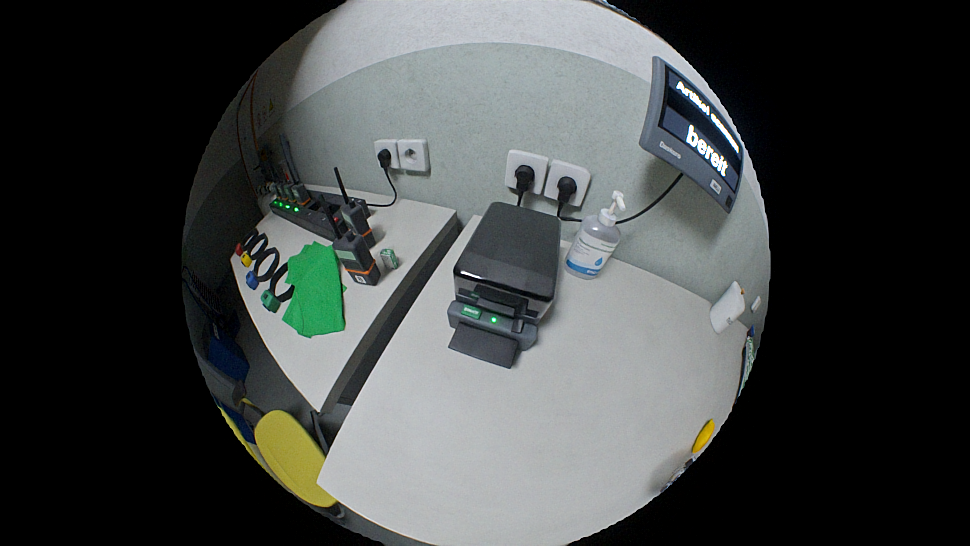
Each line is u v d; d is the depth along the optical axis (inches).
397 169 20.92
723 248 9.38
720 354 8.27
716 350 8.88
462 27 7.51
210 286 35.75
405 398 9.75
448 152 17.37
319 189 26.28
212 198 27.54
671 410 7.23
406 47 9.58
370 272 13.54
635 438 6.85
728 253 9.01
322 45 7.29
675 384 8.61
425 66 11.13
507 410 9.52
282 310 12.42
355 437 7.57
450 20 6.93
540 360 11.45
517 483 6.35
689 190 9.48
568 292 14.72
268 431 10.05
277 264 15.49
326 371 10.04
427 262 18.59
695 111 3.27
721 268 10.60
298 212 18.54
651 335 11.86
